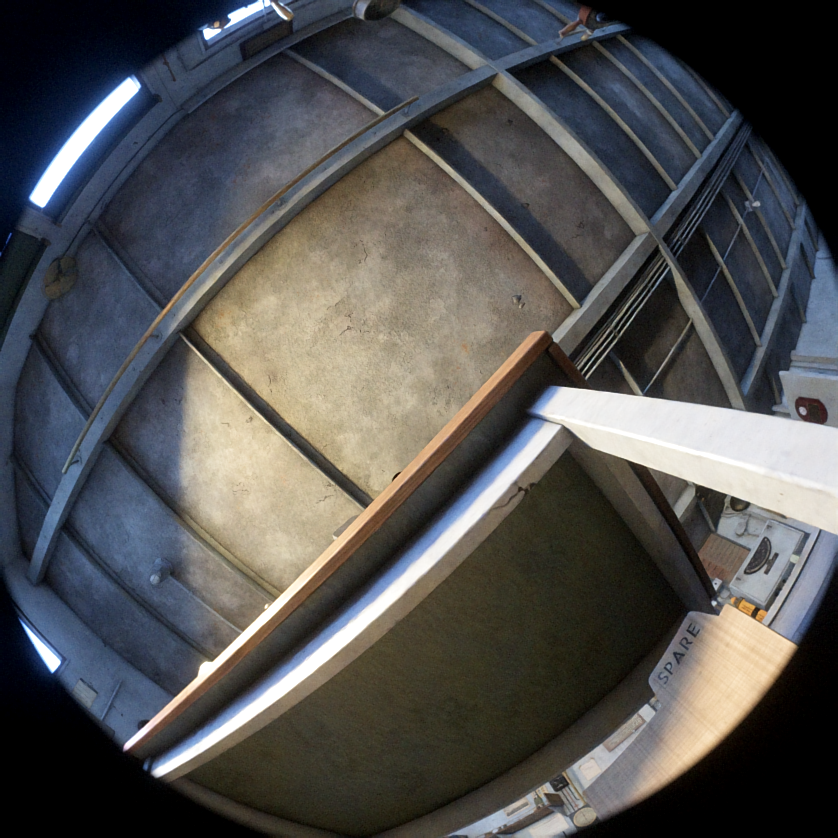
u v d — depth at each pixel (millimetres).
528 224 2045
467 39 1796
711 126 2296
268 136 1695
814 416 1948
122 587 1803
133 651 1854
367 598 441
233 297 1796
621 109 2079
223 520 1913
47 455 1622
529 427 463
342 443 1993
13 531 1499
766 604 1642
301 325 1884
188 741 425
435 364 2038
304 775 510
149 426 1775
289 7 1197
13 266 1006
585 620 566
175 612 1900
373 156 1832
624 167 2130
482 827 1802
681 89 2185
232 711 428
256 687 445
